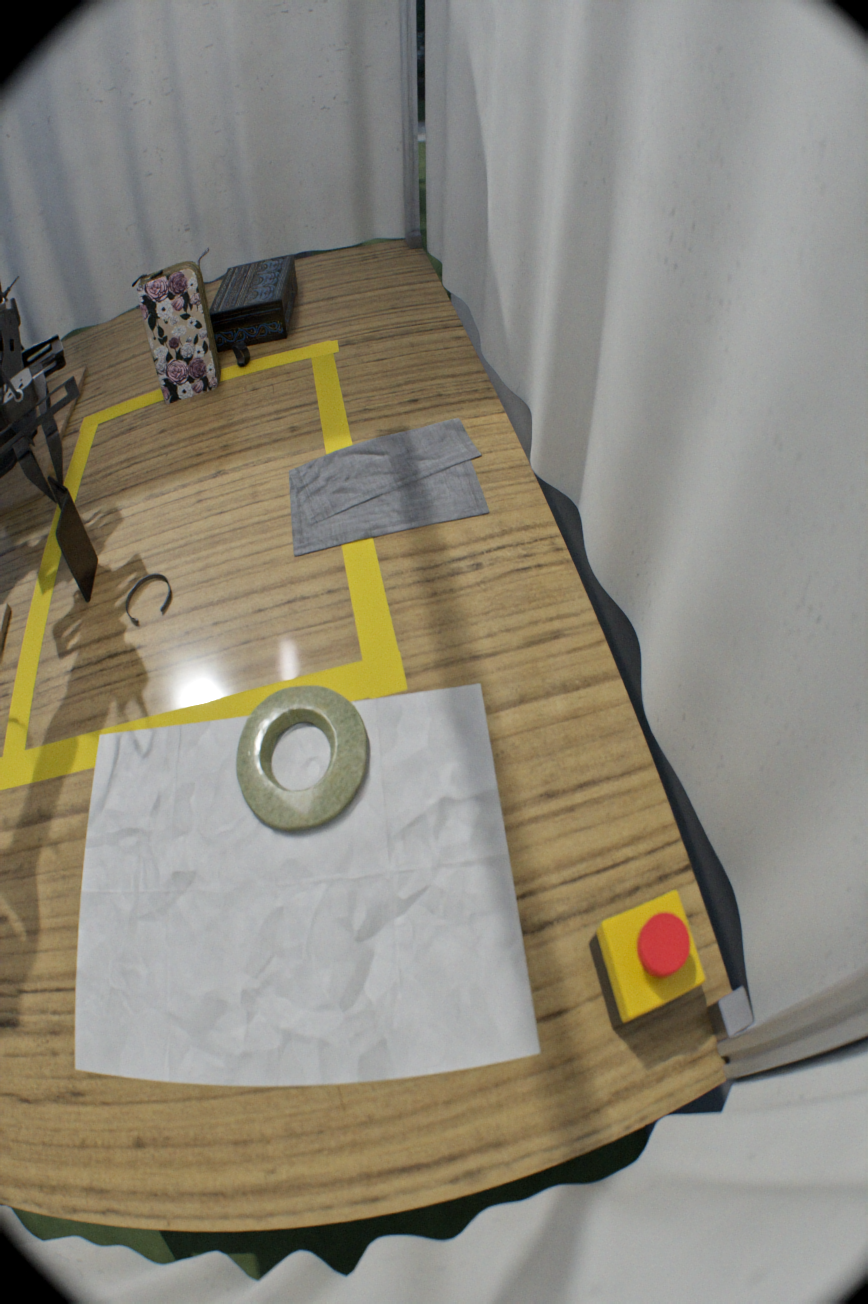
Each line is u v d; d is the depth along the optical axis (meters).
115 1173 0.330
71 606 0.638
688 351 0.407
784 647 0.352
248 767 0.521
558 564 0.668
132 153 0.855
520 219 0.658
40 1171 0.312
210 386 0.865
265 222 1.075
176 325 0.772
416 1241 0.315
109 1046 0.388
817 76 0.181
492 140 0.665
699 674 0.459
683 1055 0.403
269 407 0.834
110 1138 0.346
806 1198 0.124
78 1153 0.331
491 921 0.467
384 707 0.571
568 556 0.674
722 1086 0.742
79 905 0.452
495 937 0.460
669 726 0.524
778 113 0.230
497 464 0.757
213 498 0.729
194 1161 0.349
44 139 0.733
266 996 0.428
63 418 0.848
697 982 0.385
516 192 0.642
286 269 0.960
